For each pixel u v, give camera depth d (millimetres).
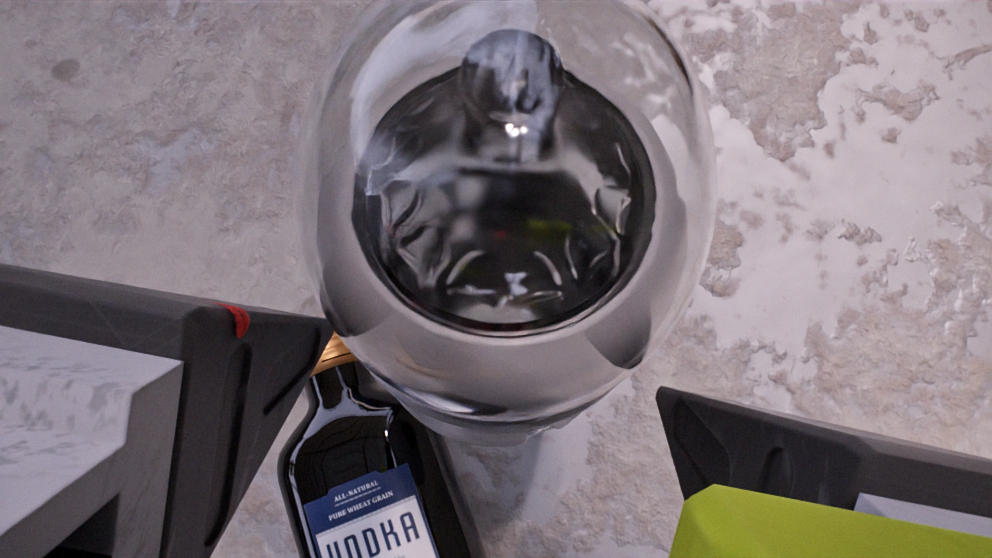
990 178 271
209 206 285
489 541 258
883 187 273
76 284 56
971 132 274
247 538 263
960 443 256
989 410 257
